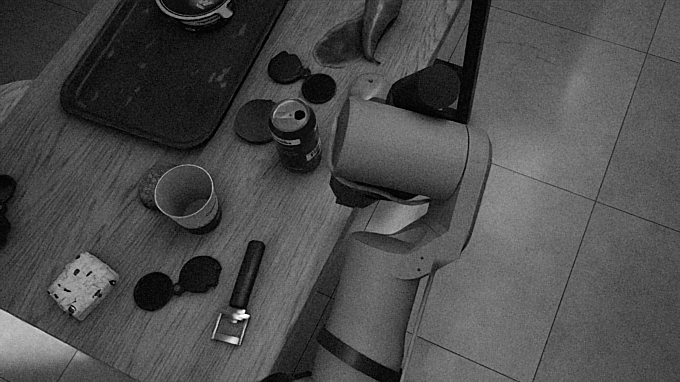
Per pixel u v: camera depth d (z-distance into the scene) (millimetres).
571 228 1905
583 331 1771
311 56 1067
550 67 2161
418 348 1782
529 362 1745
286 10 1114
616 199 1936
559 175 1984
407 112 504
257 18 1106
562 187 1965
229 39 1090
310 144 902
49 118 1048
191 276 896
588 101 2093
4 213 971
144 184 968
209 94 1043
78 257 916
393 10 1044
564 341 1763
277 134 875
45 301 910
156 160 999
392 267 503
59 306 905
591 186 1960
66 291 896
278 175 972
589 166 1990
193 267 902
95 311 898
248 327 873
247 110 1013
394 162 489
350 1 1113
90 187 986
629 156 1996
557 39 2210
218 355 859
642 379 1706
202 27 1079
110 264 928
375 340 511
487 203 1959
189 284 892
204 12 1051
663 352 1732
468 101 1948
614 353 1740
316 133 904
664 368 1714
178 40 1097
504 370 1741
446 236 505
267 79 1052
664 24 2206
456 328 1799
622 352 1740
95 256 925
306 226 932
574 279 1837
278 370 1783
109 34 1103
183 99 1042
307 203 948
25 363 1841
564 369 1731
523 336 1777
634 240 1876
